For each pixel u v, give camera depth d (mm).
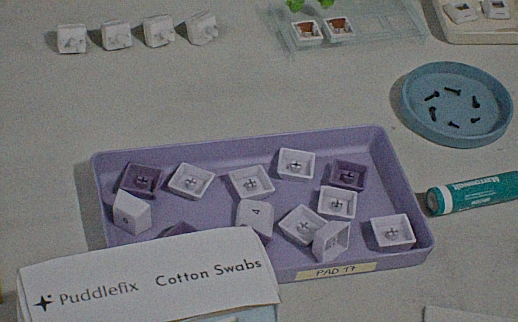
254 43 641
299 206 547
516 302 532
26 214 538
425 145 599
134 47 628
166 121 591
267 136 569
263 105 607
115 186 554
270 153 576
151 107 597
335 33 641
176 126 589
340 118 606
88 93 599
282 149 573
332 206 553
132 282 422
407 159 590
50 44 622
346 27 642
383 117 610
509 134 612
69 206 544
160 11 652
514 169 593
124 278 423
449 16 675
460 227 561
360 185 567
